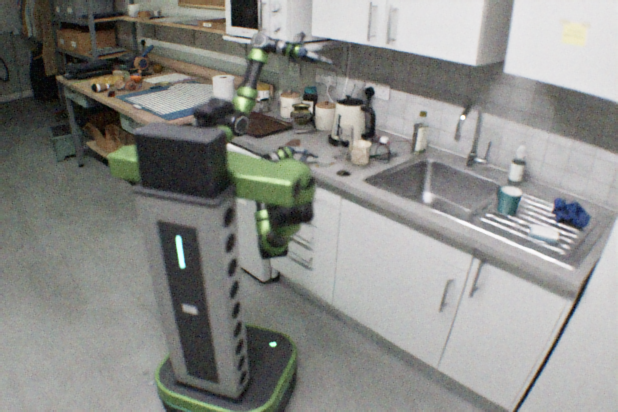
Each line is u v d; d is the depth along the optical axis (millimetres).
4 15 5482
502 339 1564
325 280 2210
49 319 2253
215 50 3199
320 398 1895
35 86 5335
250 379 1679
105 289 2508
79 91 3215
